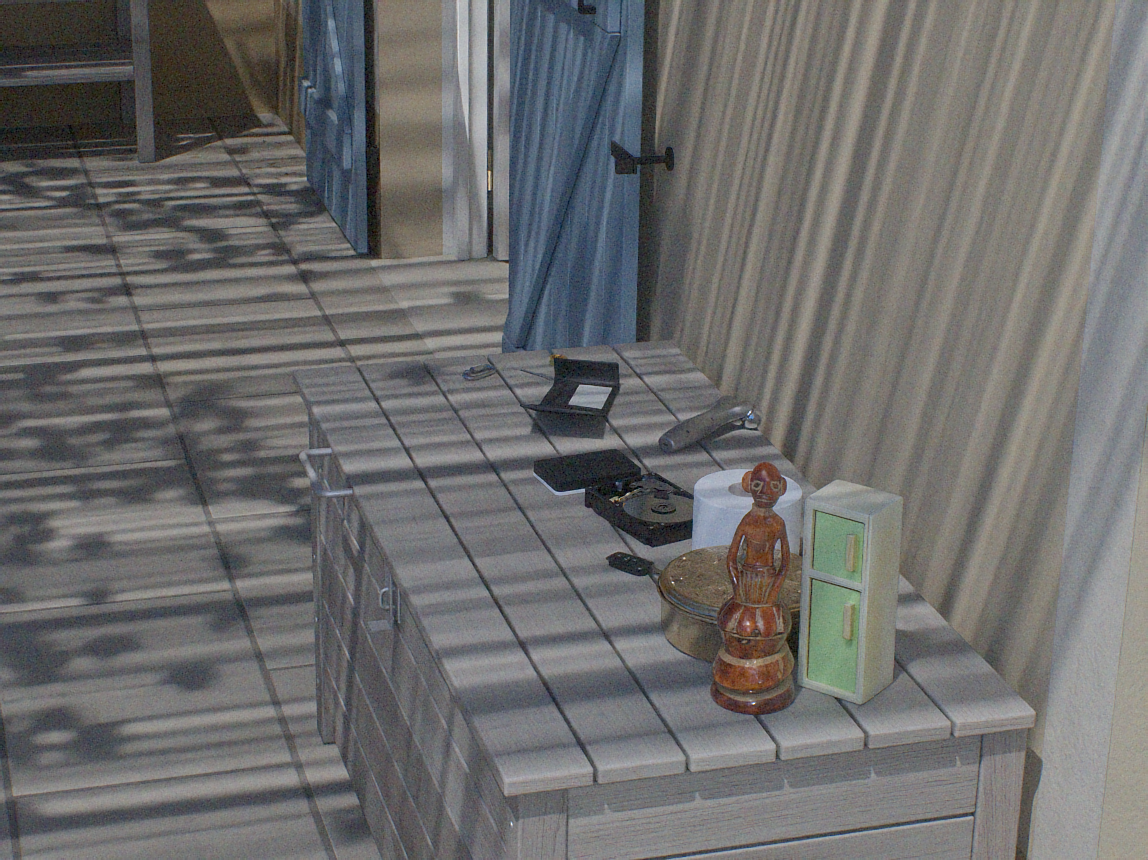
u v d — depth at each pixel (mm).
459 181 5614
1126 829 2357
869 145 2762
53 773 3372
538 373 3304
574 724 2354
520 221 4143
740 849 2378
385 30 5496
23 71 6442
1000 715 2385
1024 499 2450
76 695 3594
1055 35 2294
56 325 5219
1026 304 2406
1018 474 2459
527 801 2280
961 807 2433
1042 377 2386
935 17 2555
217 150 6655
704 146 3331
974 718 2378
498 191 5614
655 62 3512
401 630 2806
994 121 2440
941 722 2368
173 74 6953
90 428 4636
